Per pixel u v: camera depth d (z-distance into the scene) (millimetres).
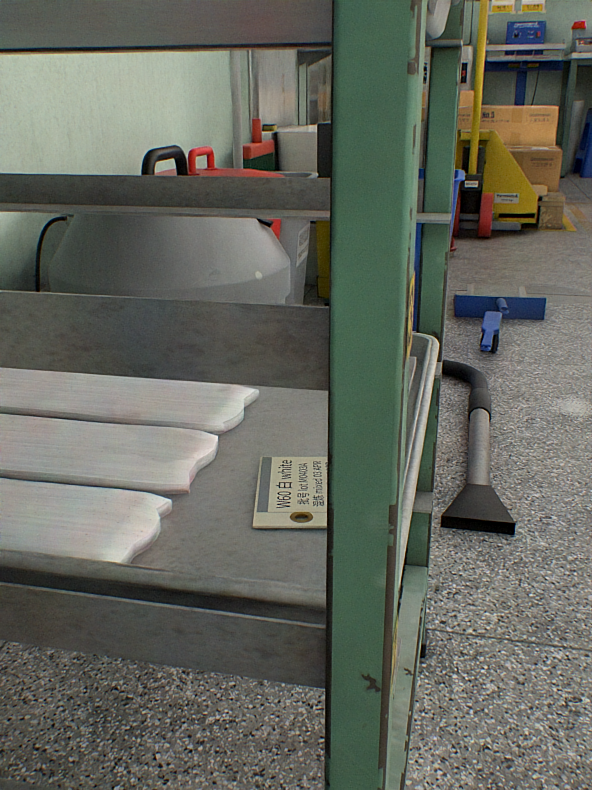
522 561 1020
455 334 1977
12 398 607
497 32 5781
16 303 301
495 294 2347
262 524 445
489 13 5748
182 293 991
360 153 230
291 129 2542
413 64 219
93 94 1380
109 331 297
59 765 715
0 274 1144
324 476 500
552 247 3067
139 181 729
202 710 778
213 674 826
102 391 619
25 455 509
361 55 221
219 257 1013
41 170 1232
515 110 3876
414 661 672
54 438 535
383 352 250
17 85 1152
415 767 710
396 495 268
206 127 1965
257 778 700
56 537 415
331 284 247
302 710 777
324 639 325
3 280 1152
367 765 311
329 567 283
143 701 790
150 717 770
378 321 247
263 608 355
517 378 1671
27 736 748
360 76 223
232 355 289
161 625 342
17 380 643
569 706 779
